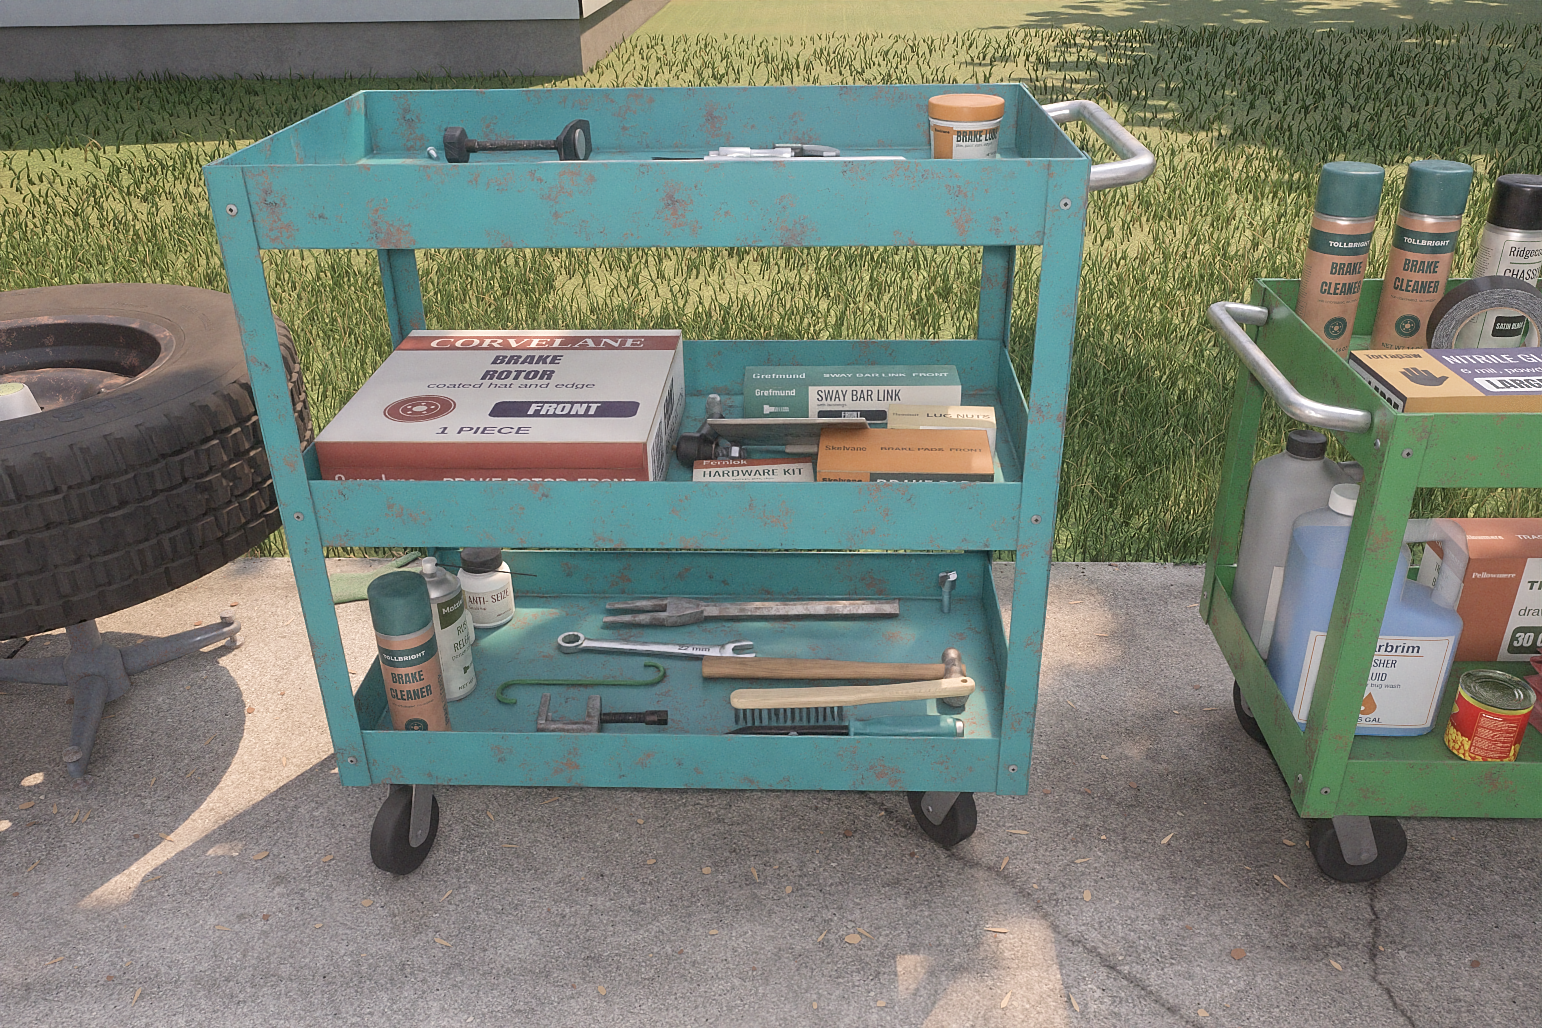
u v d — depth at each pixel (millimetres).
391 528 1247
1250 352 1290
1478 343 1412
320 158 1321
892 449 1276
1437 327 1311
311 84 7047
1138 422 2519
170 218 4146
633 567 1728
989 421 1390
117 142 5364
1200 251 3632
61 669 1749
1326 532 1420
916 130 1439
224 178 1086
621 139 1458
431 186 1085
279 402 1184
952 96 1373
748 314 3191
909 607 1710
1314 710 1291
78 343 1727
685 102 1435
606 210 1088
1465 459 1132
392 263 1543
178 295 1746
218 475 1452
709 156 1313
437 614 1477
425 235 1106
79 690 1698
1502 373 1193
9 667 1779
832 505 1214
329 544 1258
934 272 3456
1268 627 1553
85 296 1763
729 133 1450
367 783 1398
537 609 1722
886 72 6939
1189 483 2307
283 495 1231
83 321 1715
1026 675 1294
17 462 1293
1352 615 1210
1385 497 1150
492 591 1653
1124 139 1173
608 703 1525
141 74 7266
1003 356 1530
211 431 1434
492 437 1245
